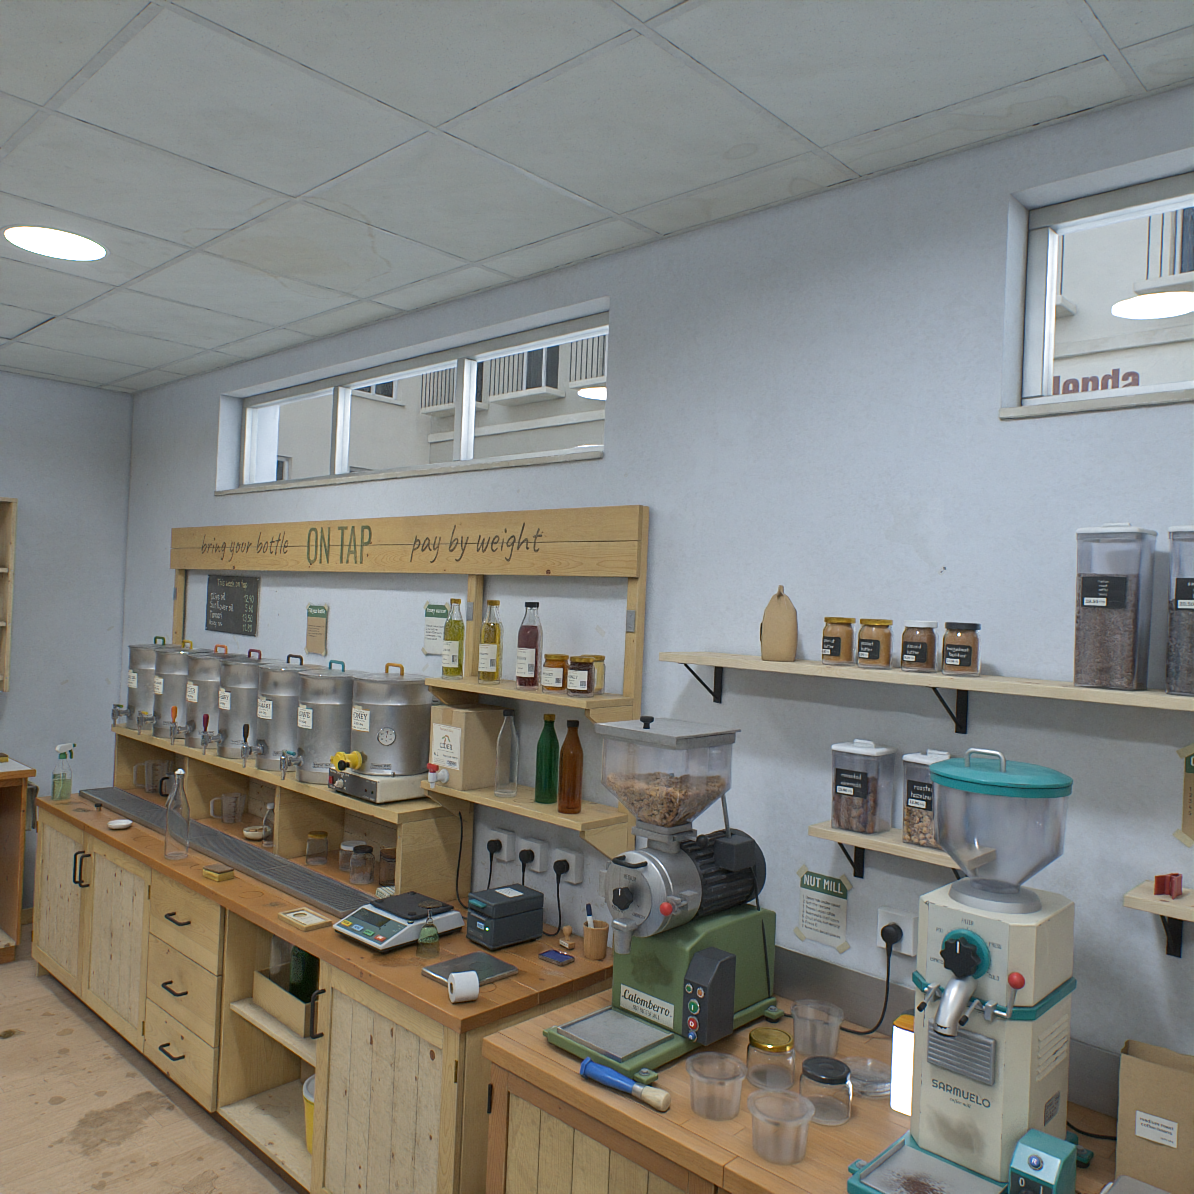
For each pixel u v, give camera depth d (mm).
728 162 2233
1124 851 1863
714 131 2090
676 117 2037
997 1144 1561
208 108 2085
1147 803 1838
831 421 2331
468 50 1820
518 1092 2026
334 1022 2641
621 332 2814
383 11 1710
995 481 2056
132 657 4428
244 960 3158
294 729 3557
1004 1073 1558
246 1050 3171
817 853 2319
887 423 2230
